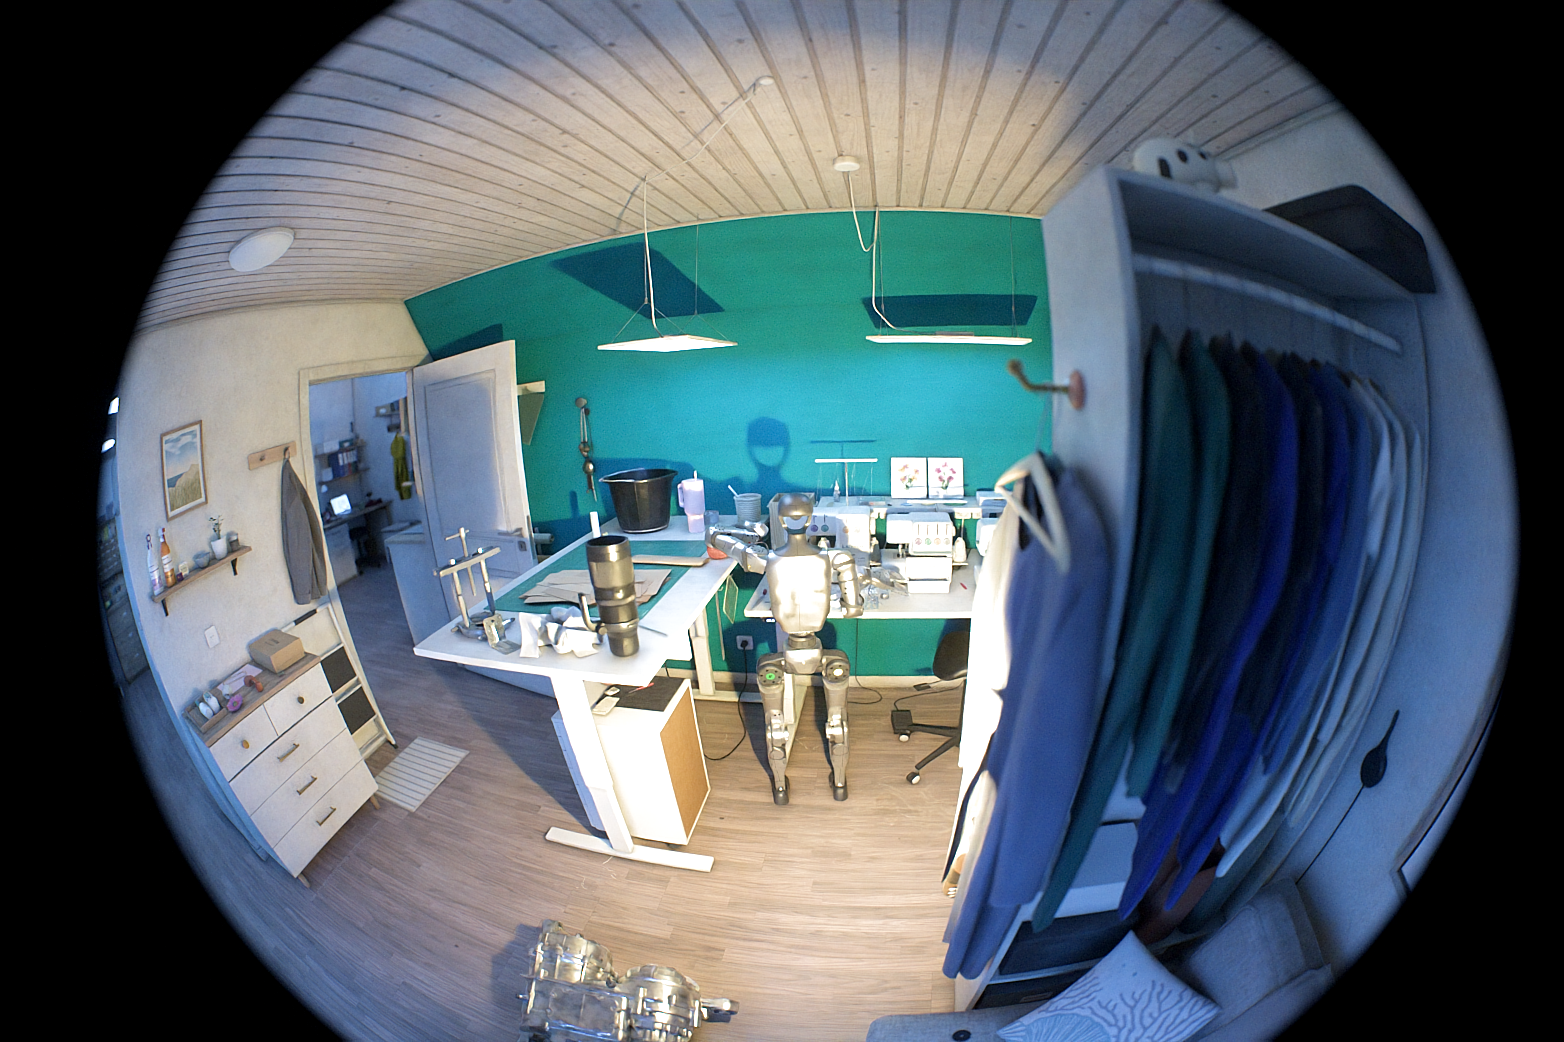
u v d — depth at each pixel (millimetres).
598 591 1373
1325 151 437
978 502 2631
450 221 1500
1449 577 417
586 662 1420
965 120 1141
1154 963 652
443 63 487
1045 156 1325
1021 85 872
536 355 2818
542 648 1493
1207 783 765
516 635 1571
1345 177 424
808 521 1966
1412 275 311
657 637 1569
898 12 601
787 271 2445
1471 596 335
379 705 2734
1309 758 623
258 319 1378
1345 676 510
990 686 1003
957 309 2521
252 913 708
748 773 2437
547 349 2802
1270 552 474
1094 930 866
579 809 2128
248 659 1478
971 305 2506
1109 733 576
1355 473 424
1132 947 725
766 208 2107
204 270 642
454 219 1494
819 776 2406
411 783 2087
